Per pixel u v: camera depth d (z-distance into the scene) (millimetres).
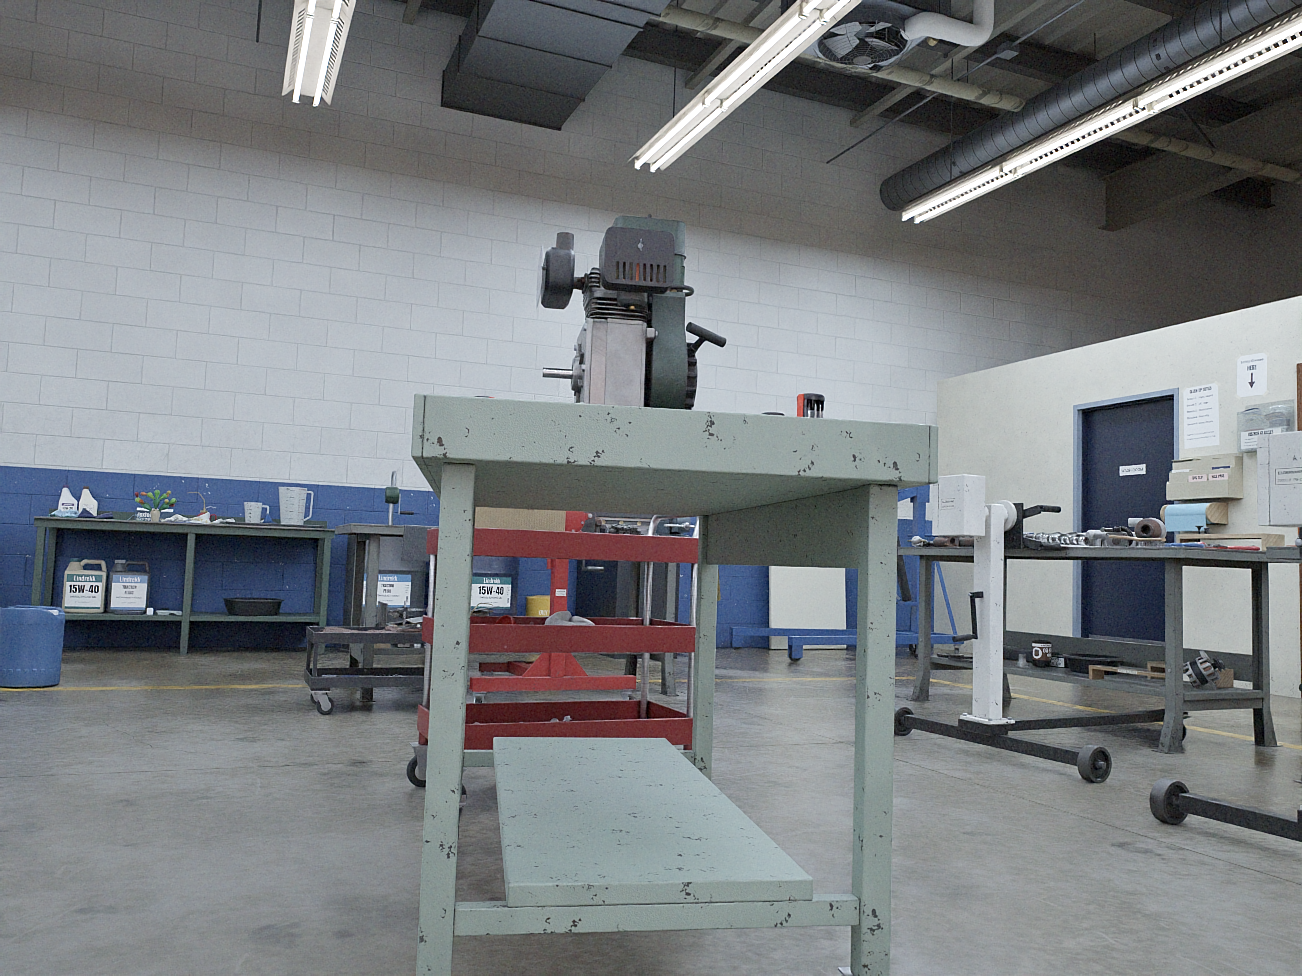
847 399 9551
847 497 1606
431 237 8118
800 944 1924
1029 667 5198
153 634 7190
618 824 1690
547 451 1353
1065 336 10640
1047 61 8790
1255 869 2537
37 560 6454
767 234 9318
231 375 7486
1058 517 8414
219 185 7529
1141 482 7793
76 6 7230
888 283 9808
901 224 9908
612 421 1371
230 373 7484
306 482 7645
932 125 9799
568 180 8596
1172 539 7508
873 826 1443
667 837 1620
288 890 2130
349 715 4457
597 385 1872
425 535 5036
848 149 9275
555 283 1865
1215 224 11611
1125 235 11057
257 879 2194
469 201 8255
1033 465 8711
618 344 1885
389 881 2211
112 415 7170
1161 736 4261
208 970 1712
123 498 7166
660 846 1567
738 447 1398
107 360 7177
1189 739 4600
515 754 2264
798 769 3602
